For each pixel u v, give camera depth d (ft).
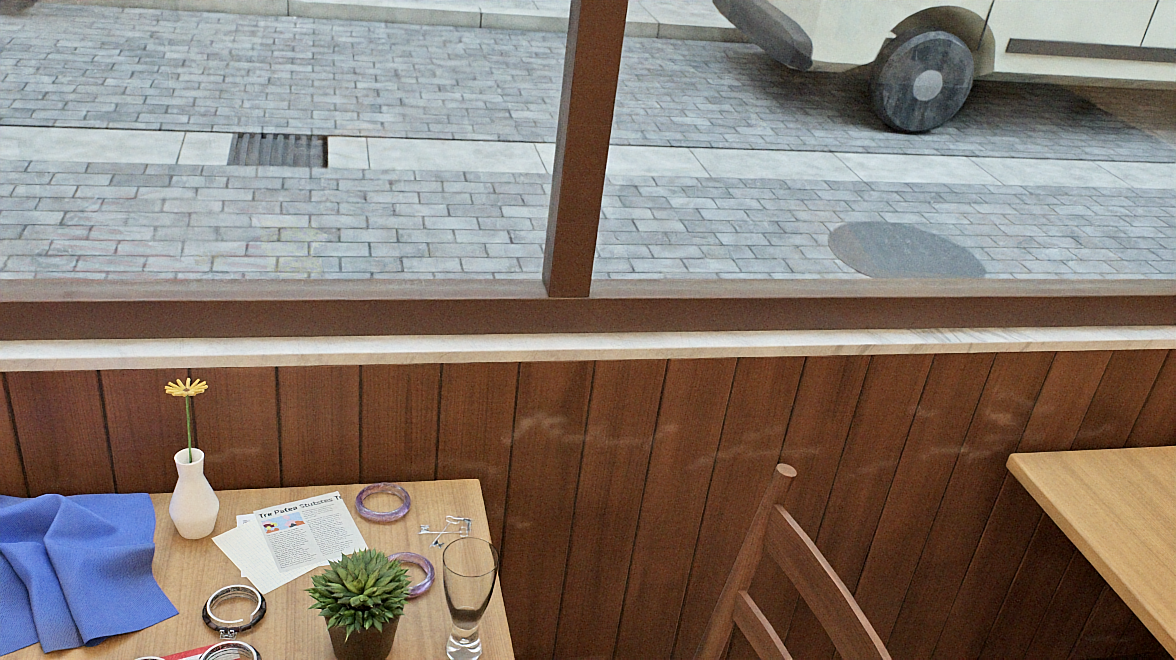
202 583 4.098
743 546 4.603
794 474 4.400
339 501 4.599
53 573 3.946
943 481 5.821
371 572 3.796
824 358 5.165
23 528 4.135
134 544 4.230
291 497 4.589
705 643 4.844
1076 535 5.052
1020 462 5.477
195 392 4.093
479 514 4.635
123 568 4.023
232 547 4.282
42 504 4.146
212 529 4.344
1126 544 4.983
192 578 4.115
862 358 5.217
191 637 3.864
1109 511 5.195
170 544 4.260
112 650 3.773
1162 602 4.655
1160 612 4.596
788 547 4.371
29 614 3.859
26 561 3.878
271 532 4.378
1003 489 5.964
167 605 3.977
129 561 4.033
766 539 4.523
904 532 5.977
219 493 4.557
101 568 3.967
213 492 4.297
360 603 3.672
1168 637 4.502
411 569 4.295
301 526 4.430
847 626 3.991
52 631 3.758
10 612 3.847
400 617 4.066
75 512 4.154
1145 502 5.296
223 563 4.203
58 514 4.091
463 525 4.561
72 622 3.831
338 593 3.695
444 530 4.518
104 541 4.205
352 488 4.687
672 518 5.521
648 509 5.450
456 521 4.578
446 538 4.478
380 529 4.479
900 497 5.815
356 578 3.790
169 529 4.333
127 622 3.864
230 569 4.179
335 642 3.770
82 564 3.916
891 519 5.895
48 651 3.699
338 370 4.603
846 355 5.188
